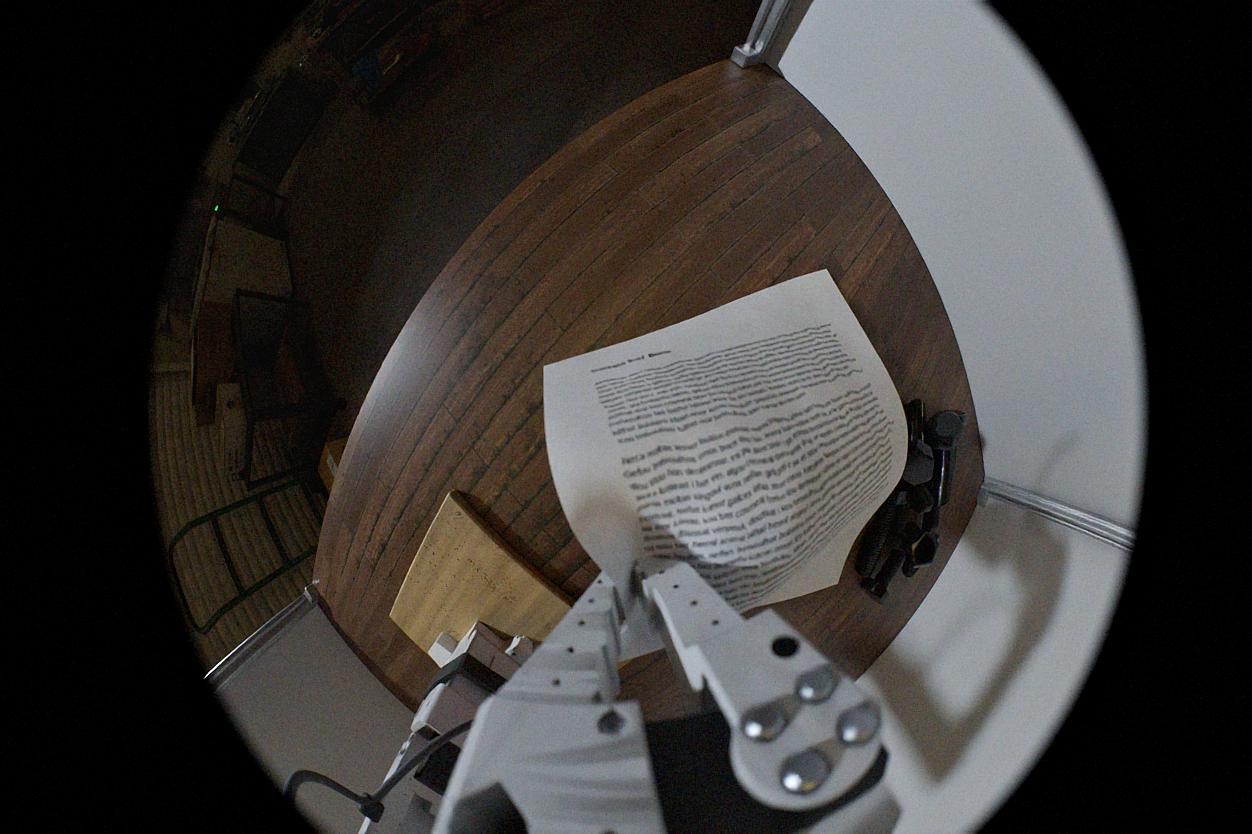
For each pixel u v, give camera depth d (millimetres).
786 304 172
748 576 91
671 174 170
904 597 225
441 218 916
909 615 232
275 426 715
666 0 825
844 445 111
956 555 223
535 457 181
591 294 175
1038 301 71
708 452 96
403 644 186
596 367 145
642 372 133
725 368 131
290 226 733
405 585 171
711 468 94
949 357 202
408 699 193
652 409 108
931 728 94
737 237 178
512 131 900
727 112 167
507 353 174
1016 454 154
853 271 186
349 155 766
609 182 168
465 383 173
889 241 186
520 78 859
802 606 208
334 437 943
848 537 185
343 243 852
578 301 174
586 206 169
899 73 73
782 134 171
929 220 155
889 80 86
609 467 92
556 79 880
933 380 201
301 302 777
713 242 177
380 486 173
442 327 168
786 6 85
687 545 94
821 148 174
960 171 90
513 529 183
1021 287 87
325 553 170
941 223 143
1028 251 63
